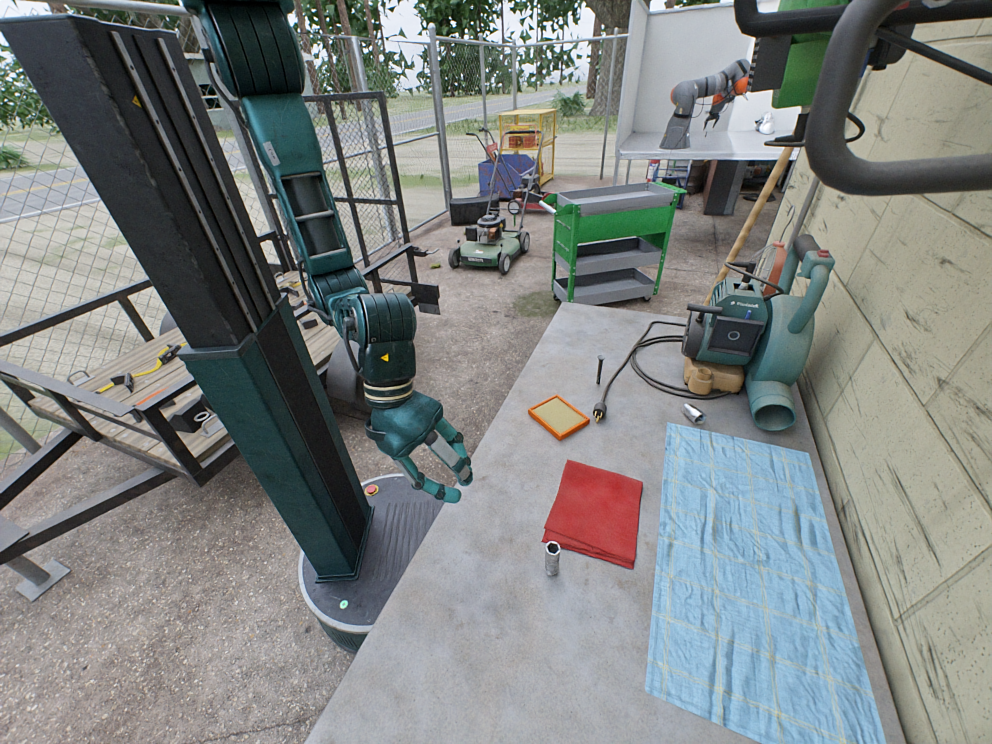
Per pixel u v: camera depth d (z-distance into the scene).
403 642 0.557
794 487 0.724
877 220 0.763
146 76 0.543
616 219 2.508
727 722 0.471
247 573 1.454
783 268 0.900
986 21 0.577
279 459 0.861
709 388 0.917
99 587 1.441
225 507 1.693
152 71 0.550
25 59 0.462
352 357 0.455
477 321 2.886
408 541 1.251
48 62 0.465
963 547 0.440
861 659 0.513
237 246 0.720
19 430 1.860
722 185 4.438
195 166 0.621
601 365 0.961
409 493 1.400
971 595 0.419
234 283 0.696
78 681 1.208
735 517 0.683
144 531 1.619
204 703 1.148
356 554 1.192
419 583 0.622
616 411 0.913
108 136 0.510
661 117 4.091
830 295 0.898
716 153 3.040
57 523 1.314
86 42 0.461
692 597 0.583
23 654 1.277
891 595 0.530
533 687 0.508
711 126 3.985
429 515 1.324
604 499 0.720
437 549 0.666
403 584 0.622
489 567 0.636
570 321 1.258
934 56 0.454
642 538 0.662
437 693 0.508
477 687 0.511
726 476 0.752
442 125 4.586
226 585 1.422
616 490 0.729
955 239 0.548
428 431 0.476
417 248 2.330
